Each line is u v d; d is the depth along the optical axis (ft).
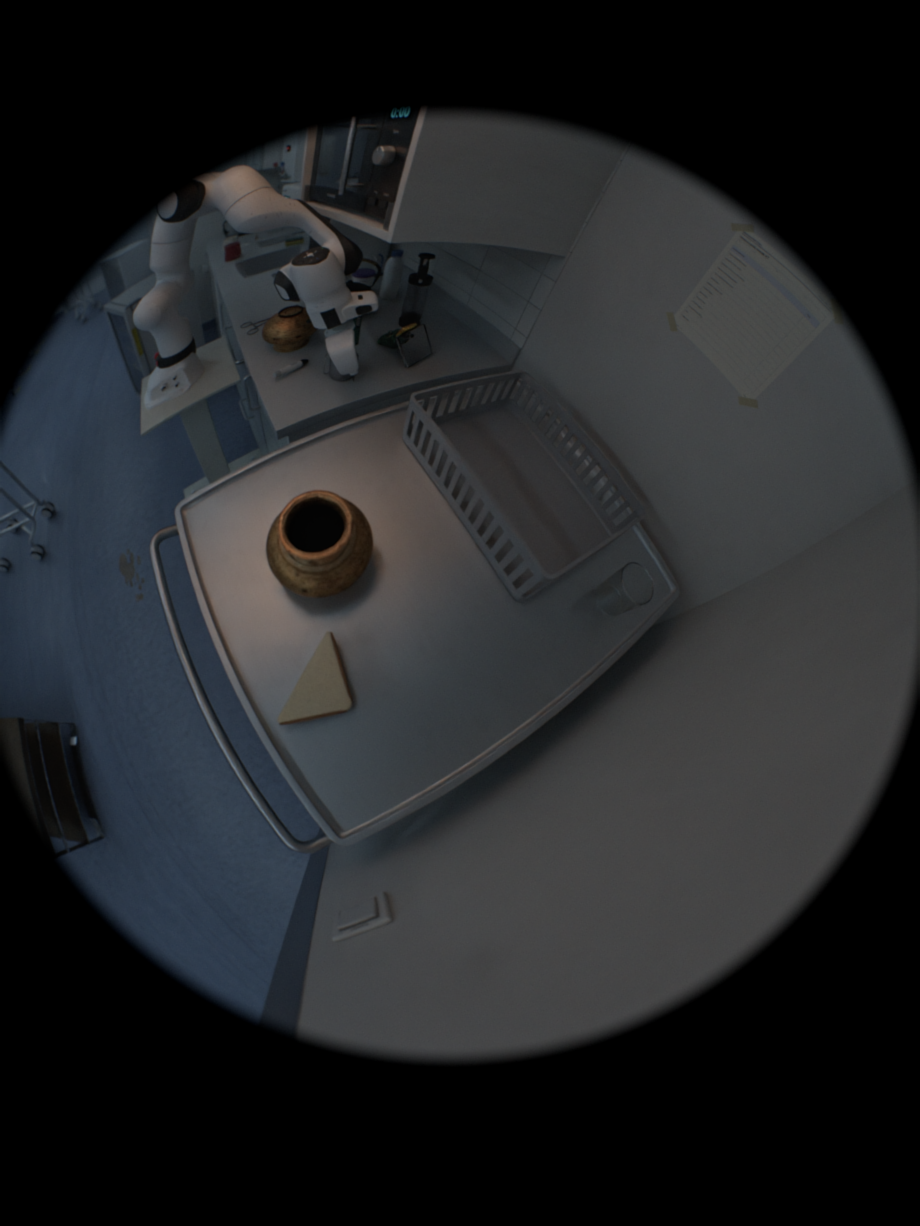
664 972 0.236
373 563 1.846
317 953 0.693
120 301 2.539
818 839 0.244
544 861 0.908
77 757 2.709
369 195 1.035
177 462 4.836
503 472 2.201
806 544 1.368
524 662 1.853
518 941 0.553
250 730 3.975
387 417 2.171
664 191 0.735
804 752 0.478
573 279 1.797
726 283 0.947
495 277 2.289
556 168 0.822
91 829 2.363
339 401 2.265
